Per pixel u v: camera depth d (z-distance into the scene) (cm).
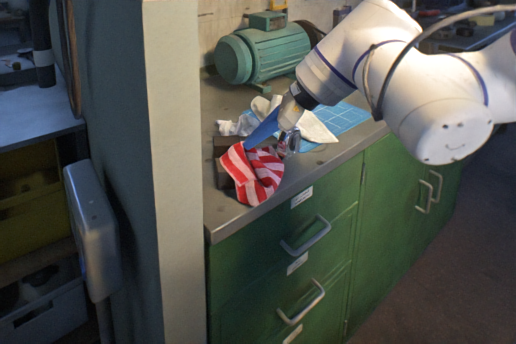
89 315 100.1
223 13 110.8
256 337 63.0
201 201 45.7
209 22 108.0
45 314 89.6
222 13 110.6
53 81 66.6
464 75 36.9
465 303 106.1
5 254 81.1
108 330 64.6
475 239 130.8
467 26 165.8
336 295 80.9
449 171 119.8
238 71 92.4
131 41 41.1
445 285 112.8
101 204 55.5
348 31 48.5
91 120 75.7
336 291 80.5
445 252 125.8
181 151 42.3
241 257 56.1
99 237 49.9
